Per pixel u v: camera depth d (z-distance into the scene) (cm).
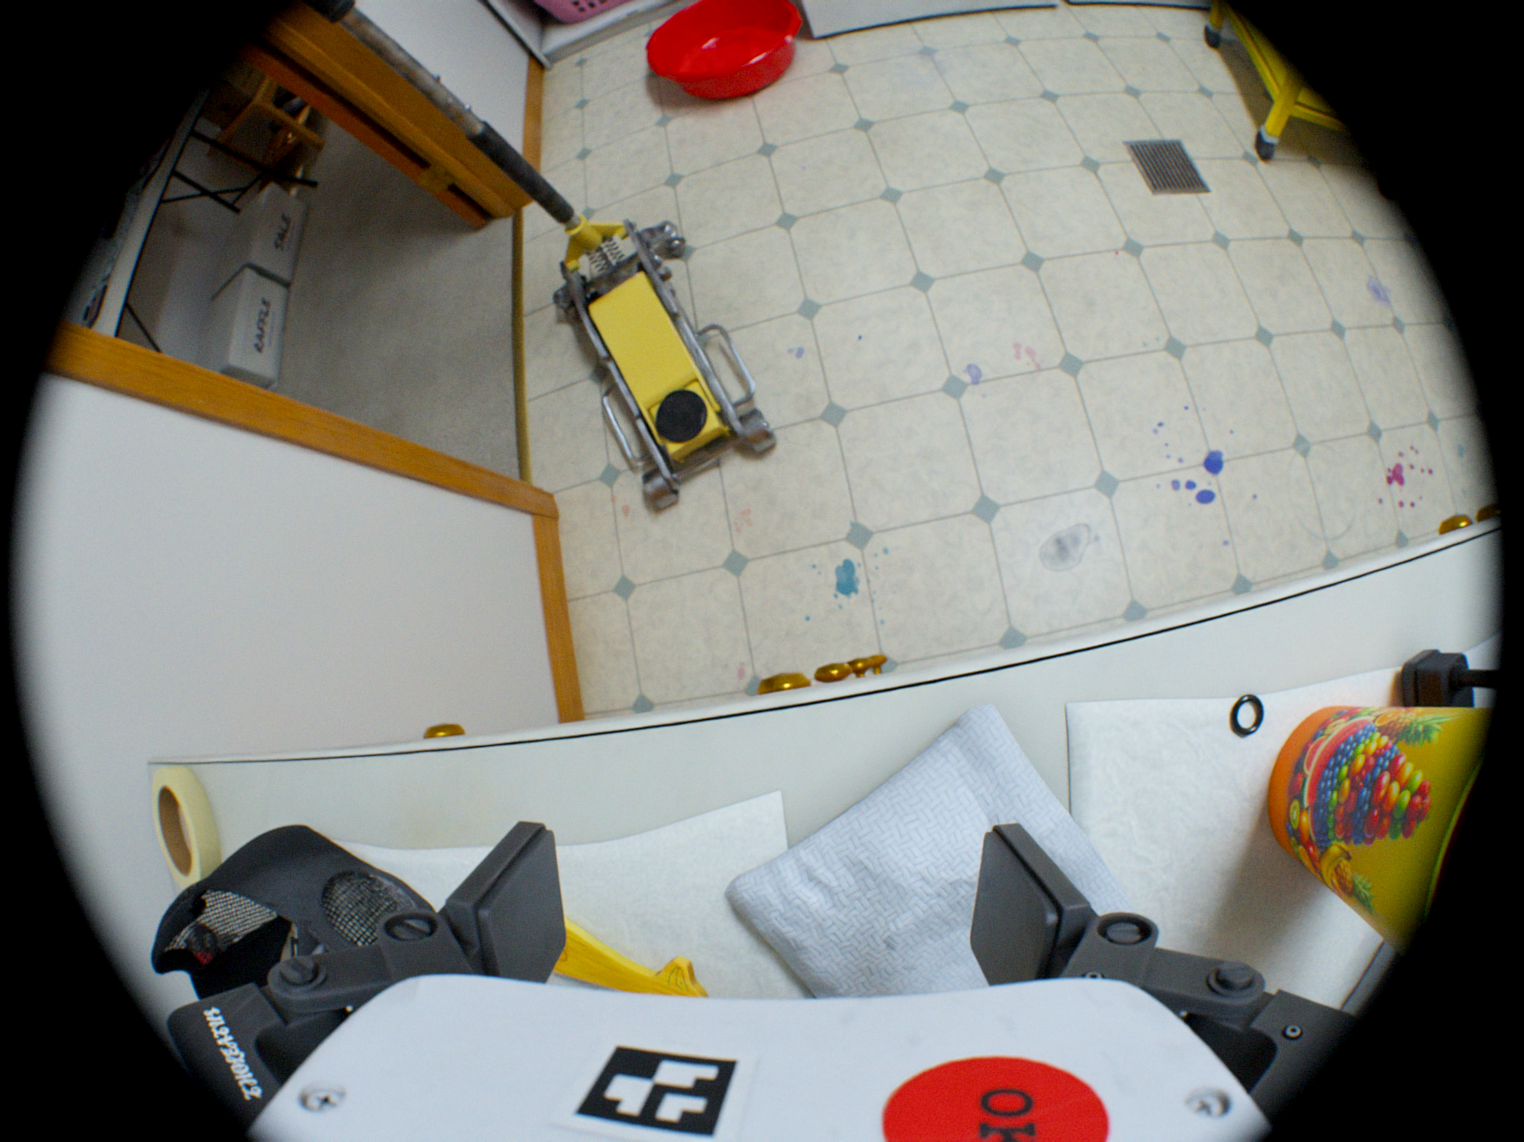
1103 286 106.5
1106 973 7.2
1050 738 22.7
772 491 121.8
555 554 131.1
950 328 114.6
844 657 115.9
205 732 51.4
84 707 36.5
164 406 49.8
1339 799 13.8
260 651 61.5
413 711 85.7
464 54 113.1
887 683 24.7
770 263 125.7
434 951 7.9
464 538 105.1
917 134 118.9
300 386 168.5
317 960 7.5
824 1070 5.1
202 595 54.3
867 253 120.1
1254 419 96.5
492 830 29.0
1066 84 109.5
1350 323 88.8
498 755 29.2
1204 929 19.8
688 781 26.4
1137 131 104.4
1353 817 12.7
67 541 36.7
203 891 23.1
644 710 125.6
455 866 29.5
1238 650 20.7
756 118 130.1
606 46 147.3
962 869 21.1
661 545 127.2
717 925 25.5
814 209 124.0
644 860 26.6
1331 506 90.5
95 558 40.3
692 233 131.5
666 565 126.6
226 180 171.2
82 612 38.0
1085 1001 5.8
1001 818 21.0
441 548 98.9
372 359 157.8
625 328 117.9
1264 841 19.4
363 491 83.2
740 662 121.1
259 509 64.2
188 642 51.4
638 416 121.8
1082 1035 5.1
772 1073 5.0
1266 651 20.3
